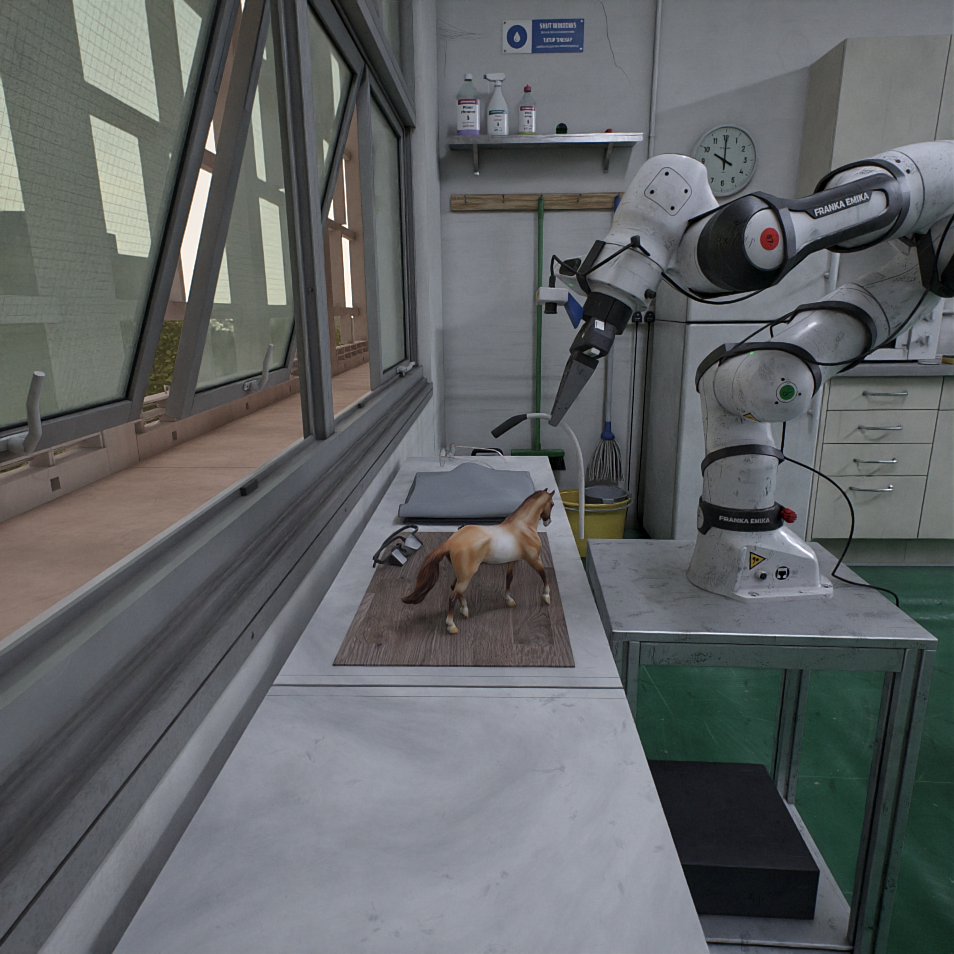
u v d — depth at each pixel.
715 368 1.048
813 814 1.563
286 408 4.634
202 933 0.442
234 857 0.501
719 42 2.960
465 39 2.983
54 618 0.517
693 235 0.784
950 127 2.729
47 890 0.396
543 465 1.697
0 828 0.391
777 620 0.983
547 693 0.706
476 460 1.626
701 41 2.961
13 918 0.369
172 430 3.389
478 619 0.866
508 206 3.130
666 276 0.808
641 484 3.465
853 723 1.896
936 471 2.840
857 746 1.799
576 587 0.967
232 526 0.762
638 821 0.532
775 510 1.058
